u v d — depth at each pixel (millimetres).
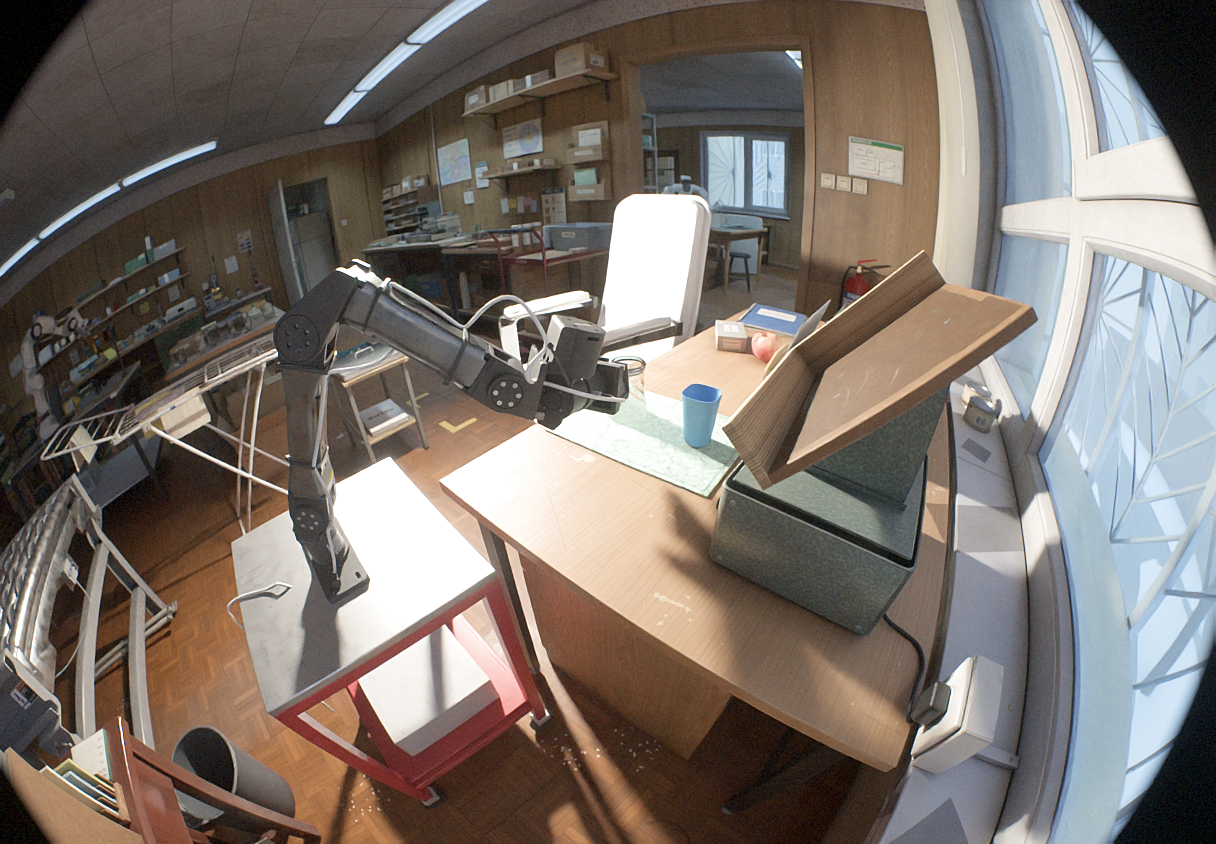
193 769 499
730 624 439
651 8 1662
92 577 655
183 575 1312
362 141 4323
